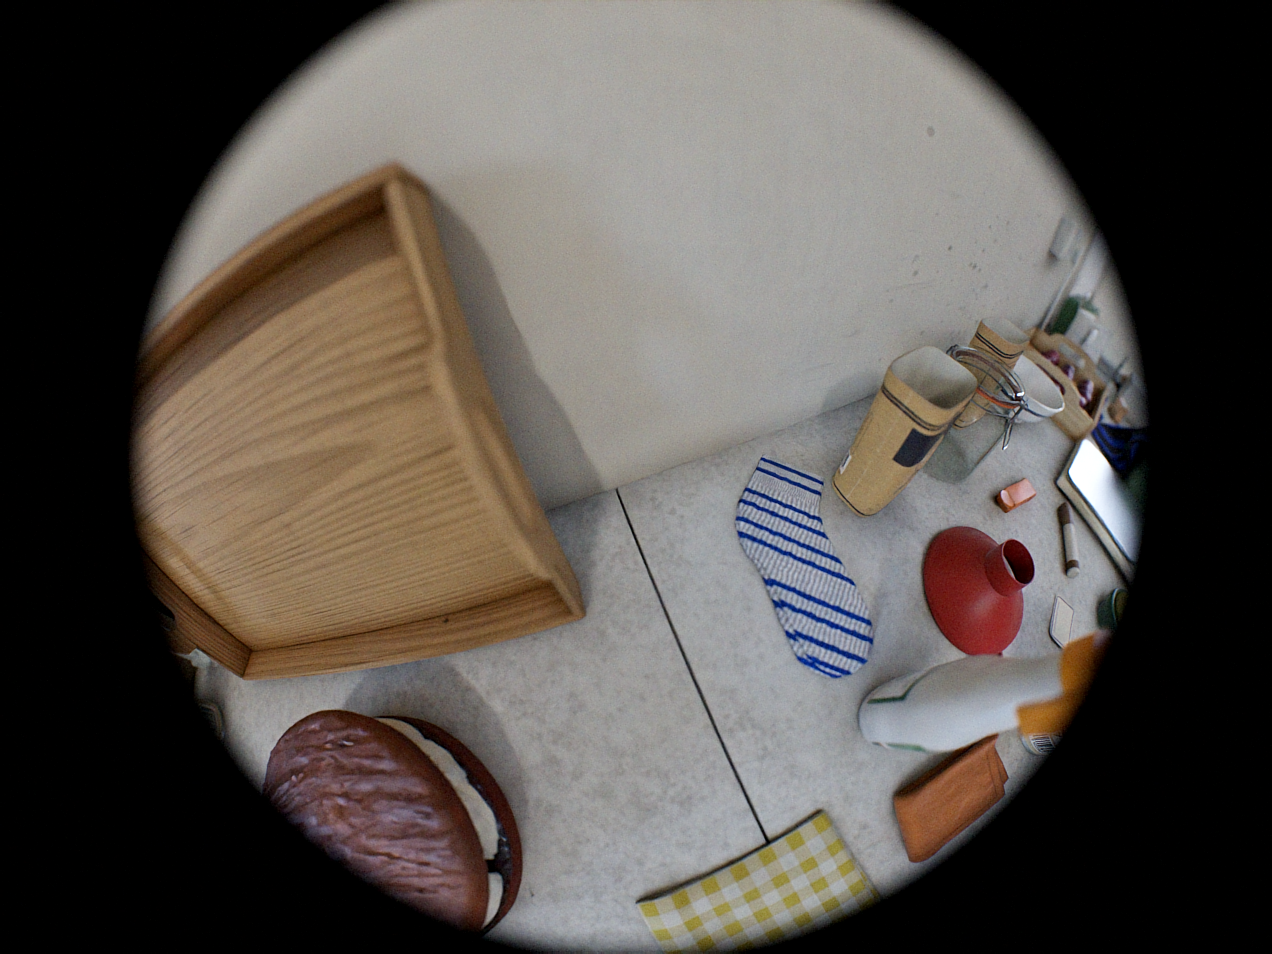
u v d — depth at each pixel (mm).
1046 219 256
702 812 150
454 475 194
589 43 90
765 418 351
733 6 82
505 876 104
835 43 99
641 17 84
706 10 84
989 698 85
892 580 244
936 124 143
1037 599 187
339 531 182
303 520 167
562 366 224
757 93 125
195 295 61
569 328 205
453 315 132
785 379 316
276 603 187
